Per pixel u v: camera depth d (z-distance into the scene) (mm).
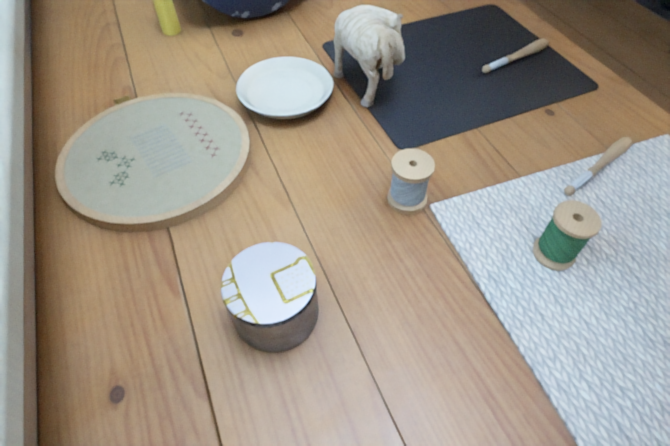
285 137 445
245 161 409
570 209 327
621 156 431
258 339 293
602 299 336
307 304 285
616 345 314
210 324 322
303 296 283
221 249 362
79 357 306
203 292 338
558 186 406
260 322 272
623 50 1891
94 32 557
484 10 602
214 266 352
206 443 275
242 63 521
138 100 460
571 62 533
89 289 338
